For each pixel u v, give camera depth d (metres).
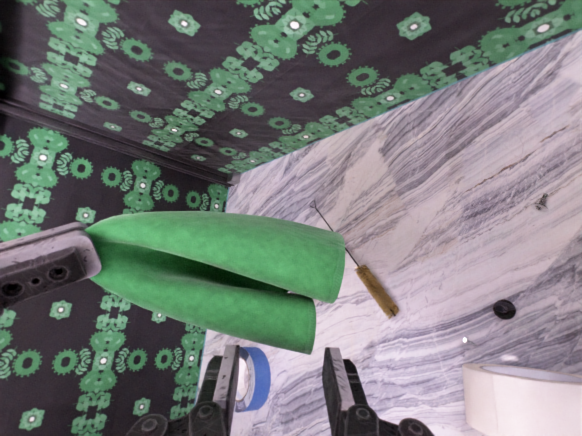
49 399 0.672
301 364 0.602
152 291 0.162
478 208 0.427
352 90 0.536
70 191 0.738
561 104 0.383
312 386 0.570
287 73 0.512
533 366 0.347
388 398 0.460
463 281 0.420
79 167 0.755
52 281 0.139
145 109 0.661
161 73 0.544
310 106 0.592
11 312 0.651
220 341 0.834
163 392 0.810
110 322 0.757
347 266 0.573
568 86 0.382
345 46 0.446
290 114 0.624
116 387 0.749
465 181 0.449
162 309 0.166
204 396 0.136
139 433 0.113
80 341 0.716
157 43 0.477
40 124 0.710
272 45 0.458
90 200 0.761
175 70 0.533
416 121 0.533
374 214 0.554
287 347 0.187
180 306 0.166
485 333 0.388
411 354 0.450
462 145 0.464
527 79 0.418
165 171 0.881
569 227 0.351
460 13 0.380
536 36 0.400
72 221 0.734
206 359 0.866
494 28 0.395
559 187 0.366
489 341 0.383
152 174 0.858
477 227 0.423
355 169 0.612
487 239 0.410
